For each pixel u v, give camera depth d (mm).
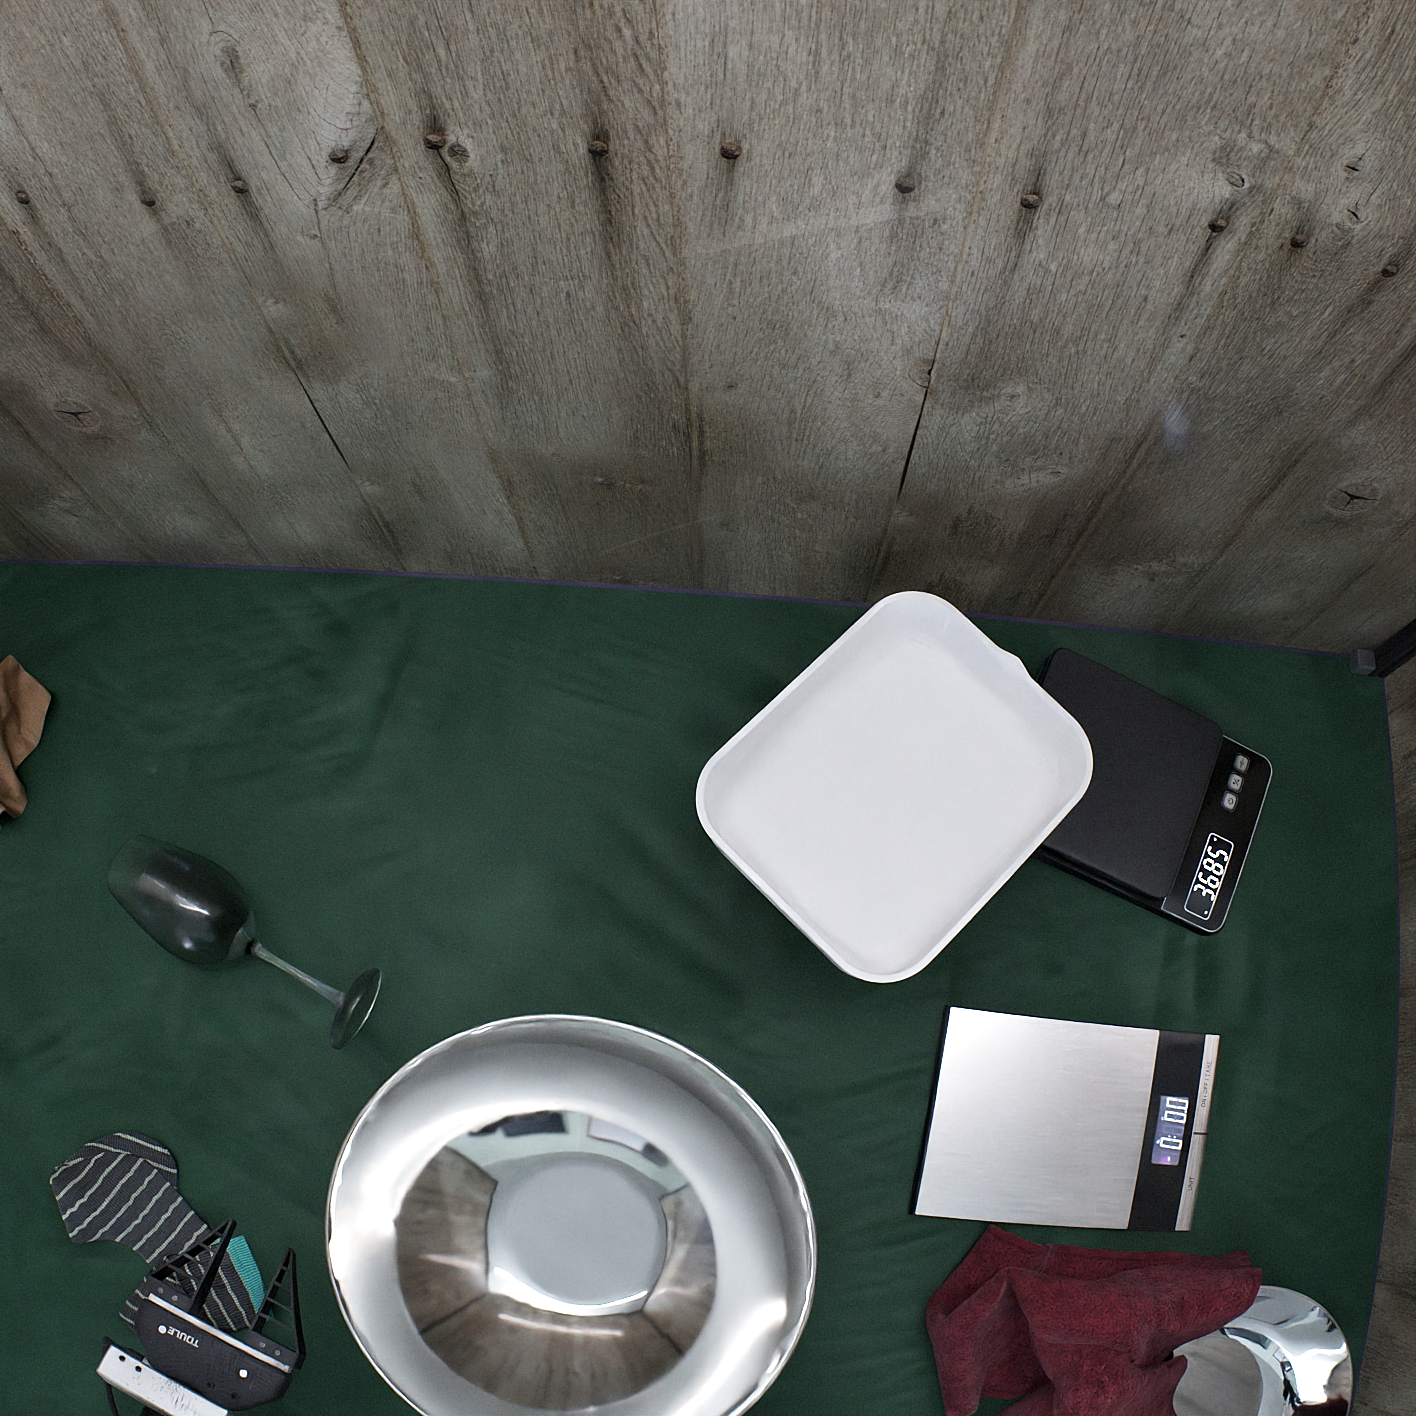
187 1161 753
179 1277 714
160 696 878
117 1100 767
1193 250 454
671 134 433
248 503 801
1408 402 524
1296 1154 737
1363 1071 754
